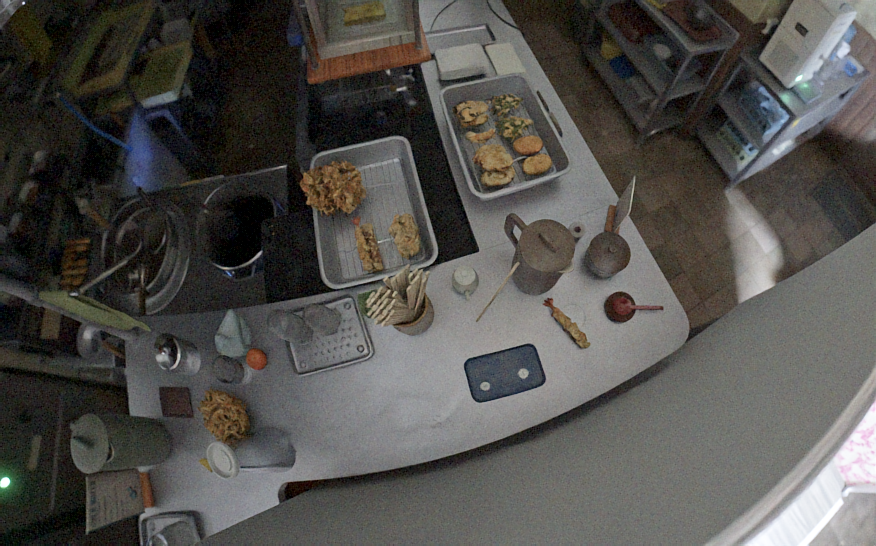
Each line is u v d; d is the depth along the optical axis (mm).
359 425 532
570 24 3103
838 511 717
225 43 2445
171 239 816
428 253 880
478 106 1133
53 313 395
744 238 2023
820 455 129
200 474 290
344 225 889
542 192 1029
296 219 866
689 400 418
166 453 276
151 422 299
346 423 527
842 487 509
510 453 530
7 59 396
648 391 608
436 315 750
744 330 651
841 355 241
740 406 293
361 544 174
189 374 448
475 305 783
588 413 655
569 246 717
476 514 254
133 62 1157
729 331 740
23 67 546
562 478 314
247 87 2202
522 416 617
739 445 207
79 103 925
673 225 2043
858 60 2295
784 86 1837
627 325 794
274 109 2130
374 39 1038
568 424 623
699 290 1770
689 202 2168
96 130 862
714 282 1809
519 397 647
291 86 2288
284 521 213
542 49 2962
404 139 1028
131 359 392
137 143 1113
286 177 1170
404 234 860
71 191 739
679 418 364
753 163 2003
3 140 408
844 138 2495
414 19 1020
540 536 174
